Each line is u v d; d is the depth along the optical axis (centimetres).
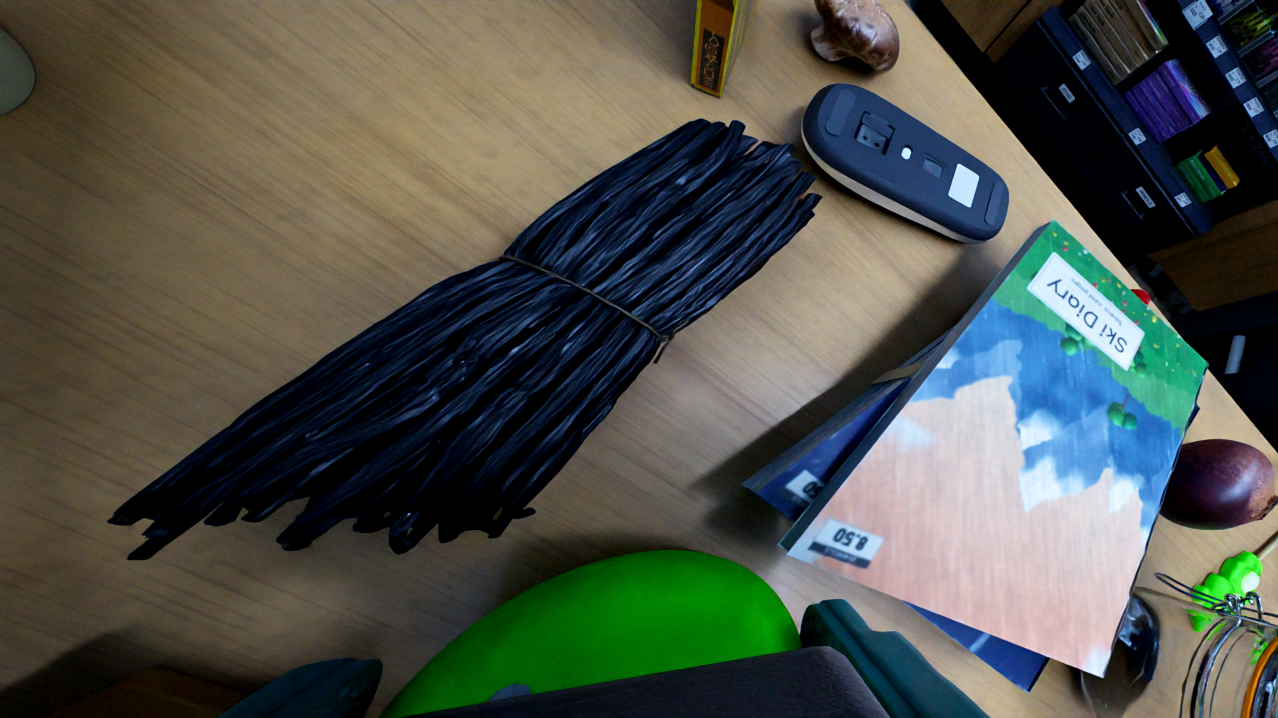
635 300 11.9
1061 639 15.9
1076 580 16.9
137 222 10.3
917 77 24.4
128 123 10.5
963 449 15.3
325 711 6.7
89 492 9.3
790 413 17.2
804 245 18.9
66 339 9.5
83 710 8.0
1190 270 154.7
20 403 9.1
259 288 11.0
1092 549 17.6
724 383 16.2
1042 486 16.9
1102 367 20.2
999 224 22.3
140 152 10.5
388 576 11.2
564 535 13.1
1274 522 35.4
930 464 14.5
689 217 12.1
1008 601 15.1
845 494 12.9
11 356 9.1
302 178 11.7
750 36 19.5
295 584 10.4
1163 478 21.0
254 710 6.2
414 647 11.2
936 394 15.2
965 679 18.8
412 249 12.6
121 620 9.2
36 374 9.2
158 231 10.4
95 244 9.9
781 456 16.5
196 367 10.3
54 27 10.2
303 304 11.3
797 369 17.7
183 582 9.7
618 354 11.3
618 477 14.0
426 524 10.1
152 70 10.8
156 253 10.3
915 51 24.7
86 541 9.2
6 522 8.8
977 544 14.9
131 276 10.1
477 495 9.2
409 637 11.2
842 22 18.7
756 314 17.3
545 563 12.7
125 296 10.0
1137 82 125.0
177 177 10.7
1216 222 134.4
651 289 12.1
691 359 15.8
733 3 14.1
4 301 9.2
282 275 11.2
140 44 10.8
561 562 12.9
